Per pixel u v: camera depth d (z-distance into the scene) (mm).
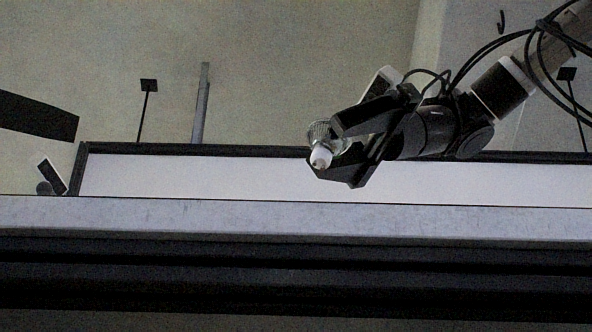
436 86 2906
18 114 2466
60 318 832
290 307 737
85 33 3377
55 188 1669
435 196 1970
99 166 2029
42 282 724
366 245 742
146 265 741
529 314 734
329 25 3316
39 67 3499
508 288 714
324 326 827
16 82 3556
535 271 736
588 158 2017
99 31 3368
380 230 740
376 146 1095
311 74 3482
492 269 736
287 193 1976
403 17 3281
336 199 1965
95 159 2043
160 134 3730
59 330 845
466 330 825
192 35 3368
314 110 3611
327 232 738
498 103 1146
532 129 3647
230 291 724
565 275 734
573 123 3617
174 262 743
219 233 740
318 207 756
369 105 1049
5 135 3762
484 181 1999
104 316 827
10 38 3404
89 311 822
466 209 754
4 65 3497
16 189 3993
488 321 814
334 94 3549
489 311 733
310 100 3575
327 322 823
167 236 745
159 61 3460
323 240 742
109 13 3309
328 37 3355
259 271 725
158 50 3423
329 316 744
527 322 813
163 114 3651
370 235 737
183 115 3652
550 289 713
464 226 742
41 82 3552
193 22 3326
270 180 2001
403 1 3233
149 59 3454
